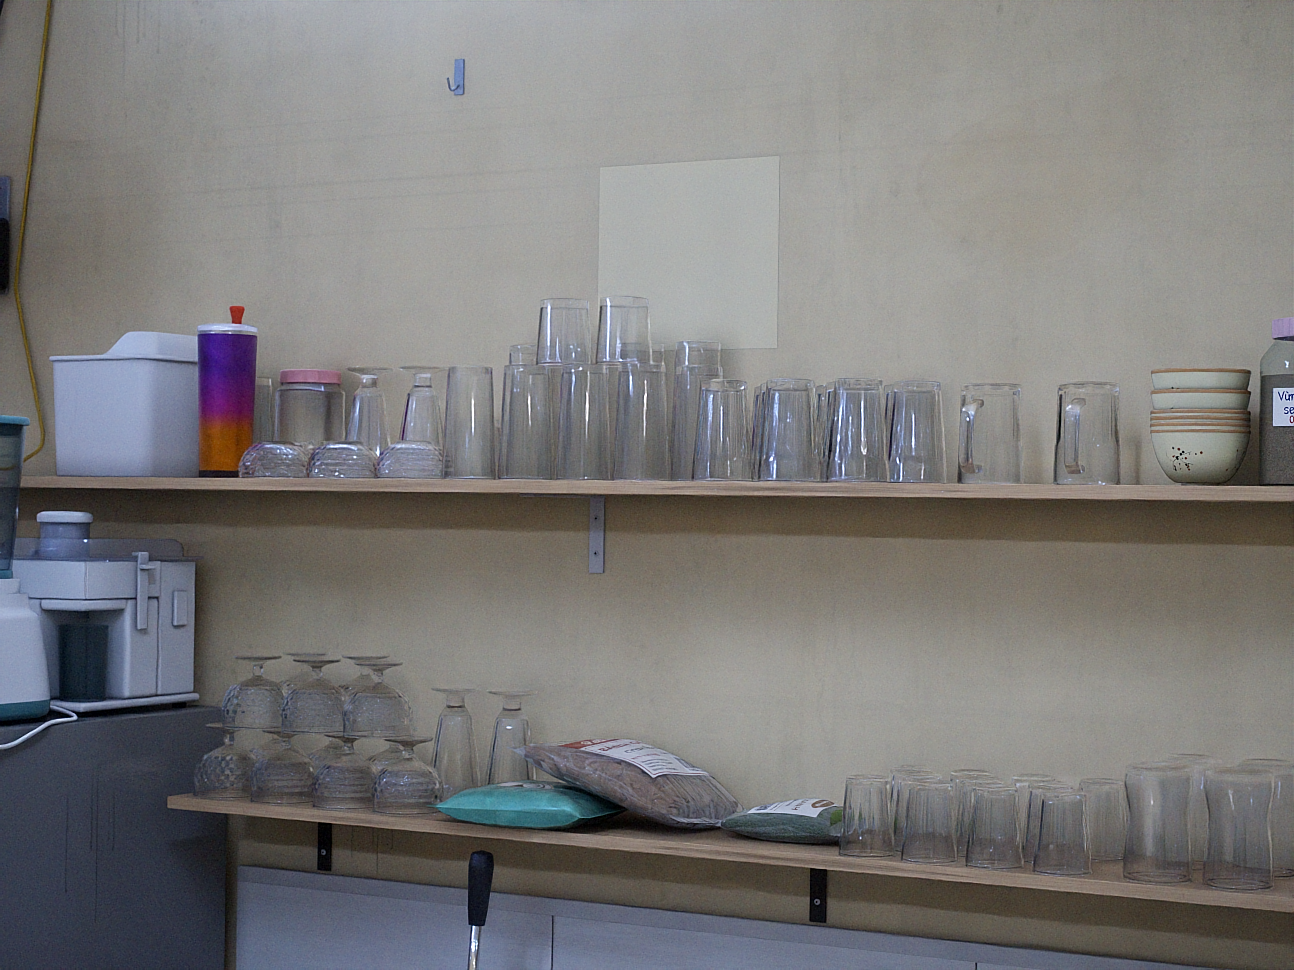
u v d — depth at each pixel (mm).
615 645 3241
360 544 3446
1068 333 2941
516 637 3317
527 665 3307
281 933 3487
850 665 3073
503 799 3029
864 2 3080
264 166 3542
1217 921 2840
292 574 3504
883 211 3062
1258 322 2829
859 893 3062
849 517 3078
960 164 3013
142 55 3658
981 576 2990
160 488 3330
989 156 2994
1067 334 2942
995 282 2988
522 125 3326
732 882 3149
